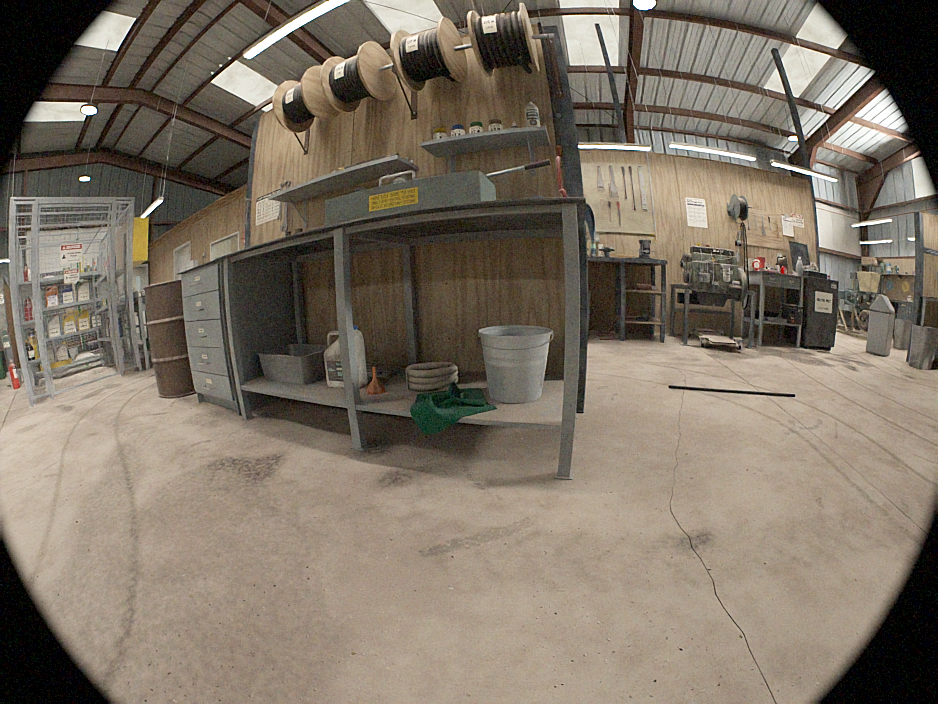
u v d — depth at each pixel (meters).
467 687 0.394
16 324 1.179
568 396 1.056
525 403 1.303
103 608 0.311
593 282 4.137
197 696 0.244
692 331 3.725
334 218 1.223
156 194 6.111
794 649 0.247
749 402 1.531
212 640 0.385
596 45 3.808
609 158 3.689
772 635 0.306
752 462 0.963
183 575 0.535
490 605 0.606
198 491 0.928
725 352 2.807
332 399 1.402
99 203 1.954
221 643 0.387
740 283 2.973
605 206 3.851
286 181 1.918
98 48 1.475
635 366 2.500
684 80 4.005
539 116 1.419
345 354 1.296
